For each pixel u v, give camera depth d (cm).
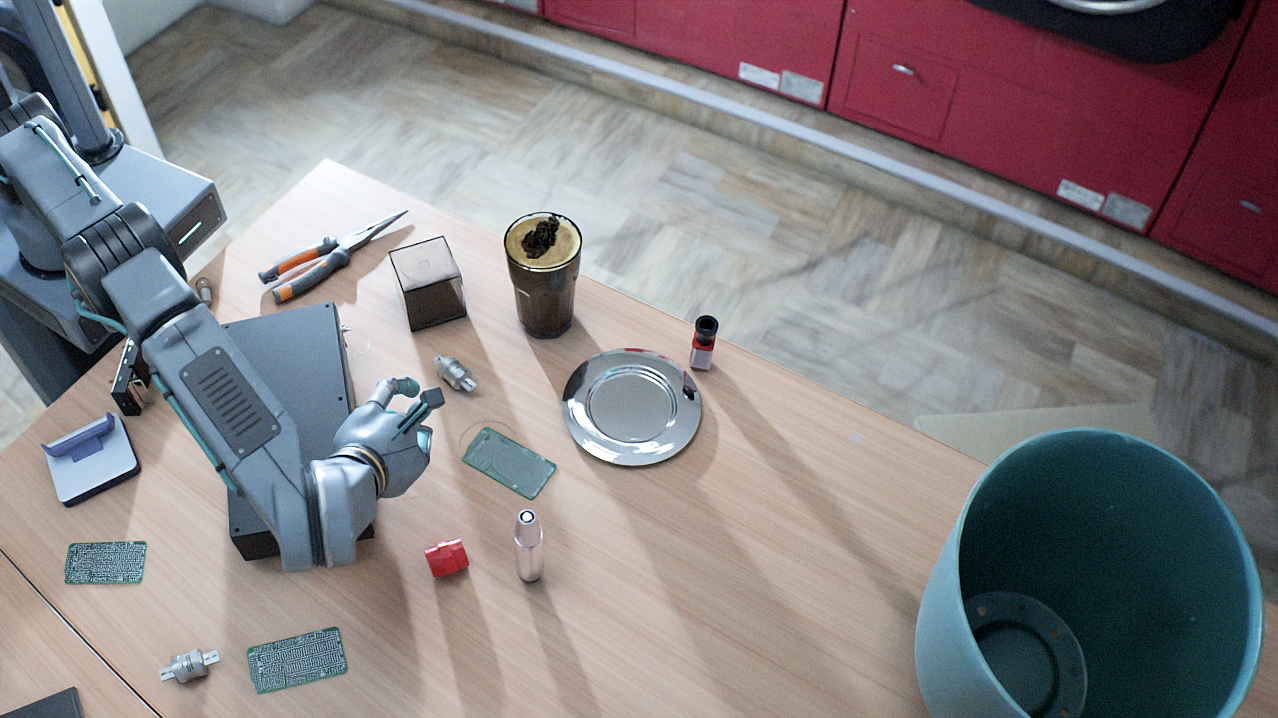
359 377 114.4
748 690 79.0
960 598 59.1
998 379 176.3
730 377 104.4
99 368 122.7
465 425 106.8
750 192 229.1
